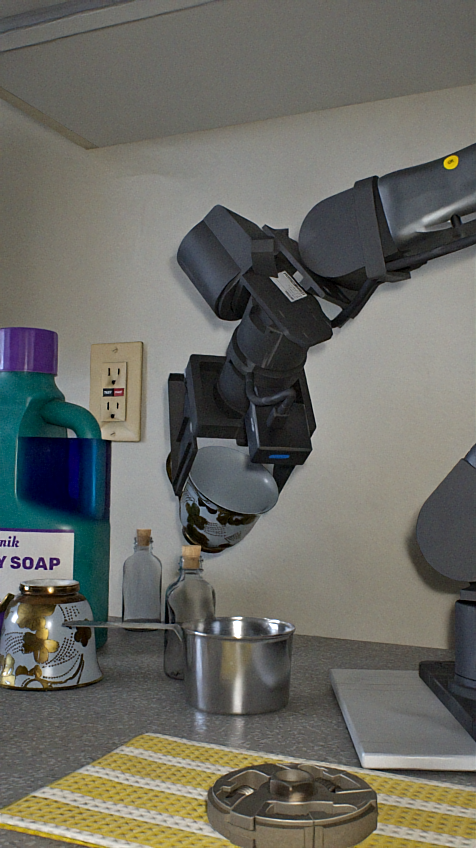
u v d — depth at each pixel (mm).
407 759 463
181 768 459
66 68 832
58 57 810
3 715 563
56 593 650
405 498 855
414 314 862
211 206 965
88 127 972
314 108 911
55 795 414
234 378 685
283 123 934
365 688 608
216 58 806
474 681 547
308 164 919
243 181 950
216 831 378
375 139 889
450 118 858
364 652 788
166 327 980
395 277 618
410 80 843
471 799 421
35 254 1064
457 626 565
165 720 558
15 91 884
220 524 747
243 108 915
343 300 646
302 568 895
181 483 751
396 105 882
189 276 685
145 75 843
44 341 791
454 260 848
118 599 985
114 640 824
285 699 593
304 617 891
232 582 927
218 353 951
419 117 871
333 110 911
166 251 986
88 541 757
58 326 1043
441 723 524
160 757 476
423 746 478
